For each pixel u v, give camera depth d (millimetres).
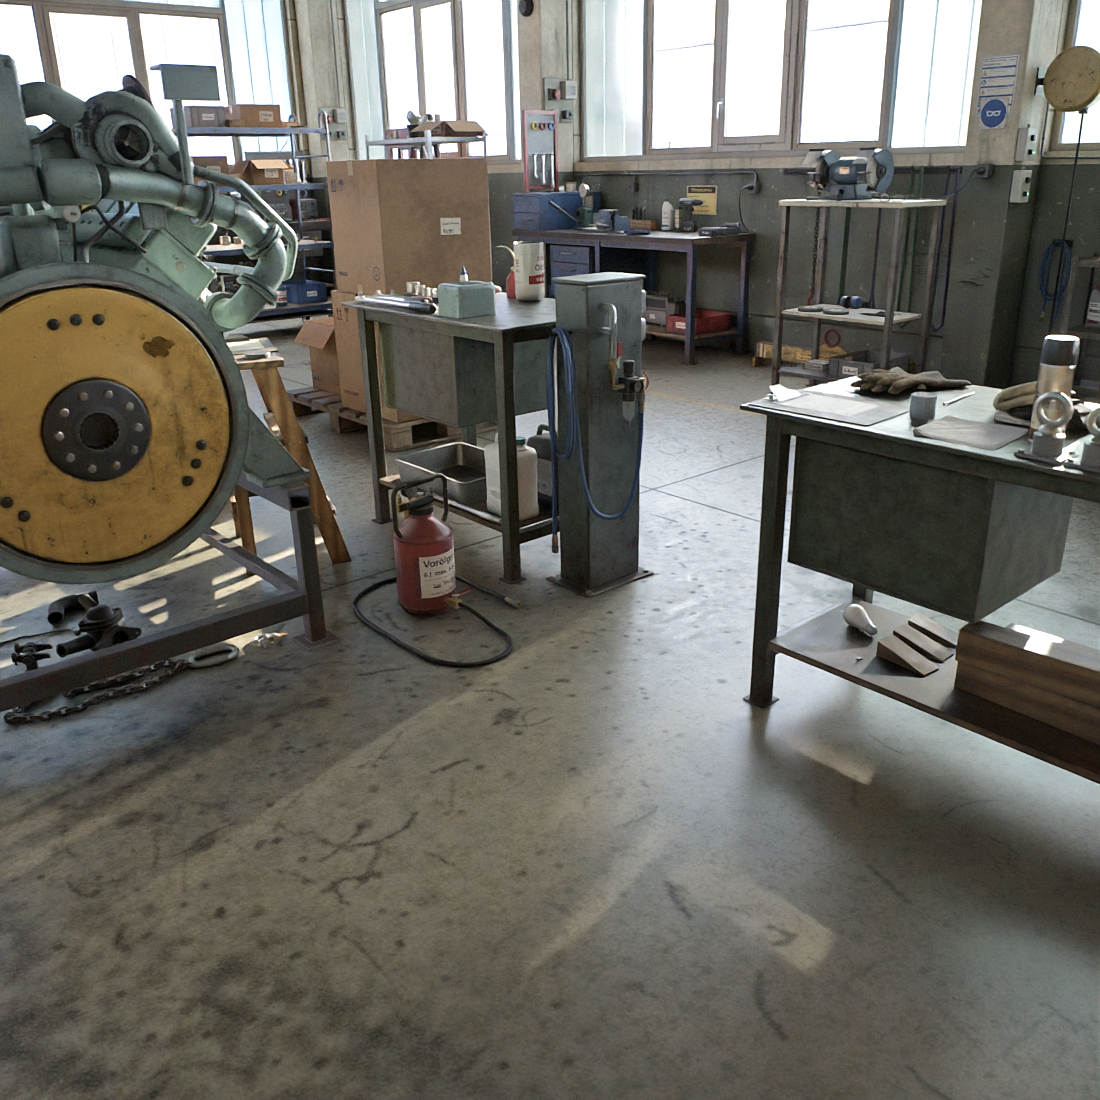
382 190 4613
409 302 3430
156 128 2381
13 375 2242
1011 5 5165
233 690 2710
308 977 1731
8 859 2045
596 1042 1590
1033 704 2125
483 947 1792
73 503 2399
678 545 3688
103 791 2270
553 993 1687
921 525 2155
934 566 2156
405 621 3109
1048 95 5260
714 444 5021
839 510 2311
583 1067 1545
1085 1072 1511
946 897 1888
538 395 3703
